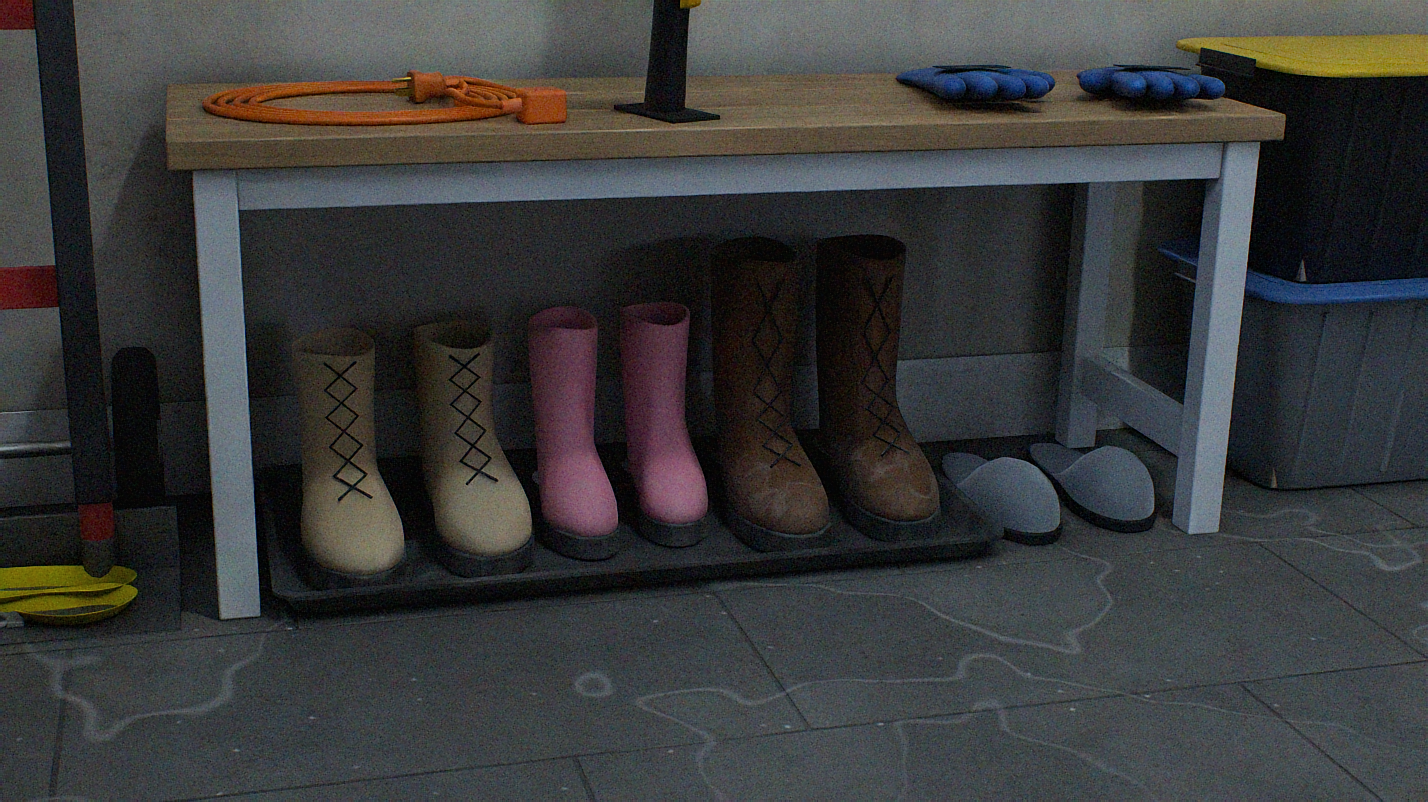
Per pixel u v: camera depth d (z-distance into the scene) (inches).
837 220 87.30
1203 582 75.17
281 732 61.33
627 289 85.52
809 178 71.05
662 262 85.59
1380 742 62.28
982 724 62.92
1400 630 71.08
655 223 84.96
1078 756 60.90
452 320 83.73
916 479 78.83
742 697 64.48
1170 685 66.09
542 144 67.19
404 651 67.44
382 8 78.96
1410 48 84.99
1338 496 85.25
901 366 90.21
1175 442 81.60
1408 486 86.78
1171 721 63.42
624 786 58.39
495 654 67.36
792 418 89.16
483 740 61.10
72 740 60.51
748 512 77.32
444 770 59.19
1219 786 59.19
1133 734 62.46
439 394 78.07
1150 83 74.46
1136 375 93.57
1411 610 72.93
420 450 84.64
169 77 77.47
